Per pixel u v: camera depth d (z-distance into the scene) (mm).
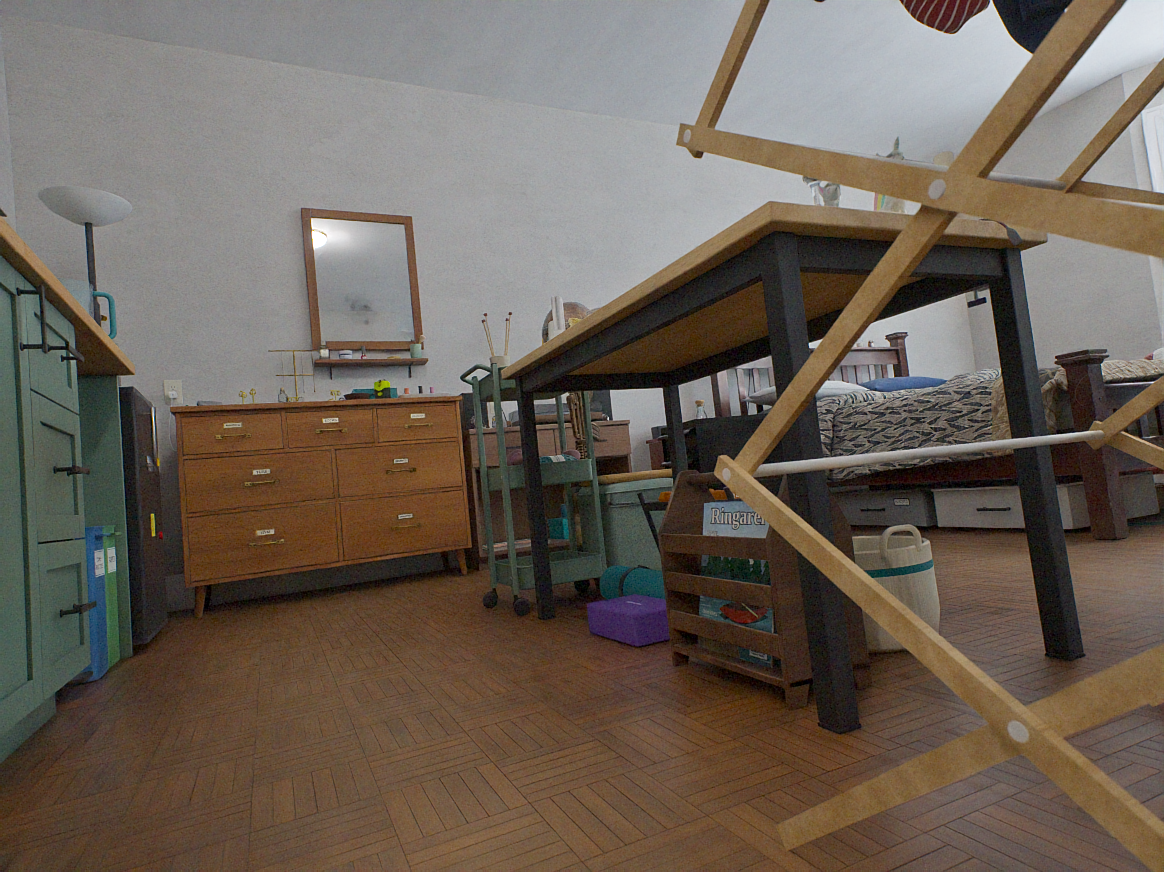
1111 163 4687
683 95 4250
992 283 1229
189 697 1521
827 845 676
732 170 4770
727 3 3471
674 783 840
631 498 2257
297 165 3552
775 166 608
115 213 2826
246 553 2850
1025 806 716
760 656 1151
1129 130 4588
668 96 4242
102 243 3159
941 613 1560
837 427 3483
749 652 1178
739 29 658
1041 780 766
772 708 1061
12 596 1144
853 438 3372
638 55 3806
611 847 711
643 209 4424
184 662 1915
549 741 1019
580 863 687
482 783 898
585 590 2369
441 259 3819
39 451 1299
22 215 3050
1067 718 427
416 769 970
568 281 4138
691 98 4293
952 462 2927
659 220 4467
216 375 3290
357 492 3057
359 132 3705
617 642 1590
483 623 1996
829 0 3538
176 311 3250
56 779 1107
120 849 836
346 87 3703
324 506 2994
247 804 919
